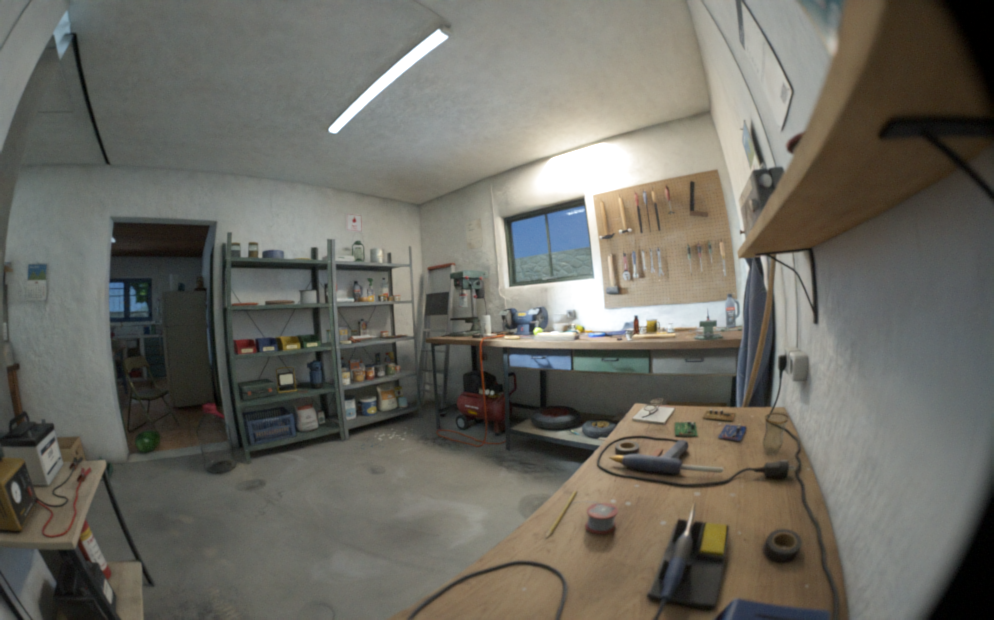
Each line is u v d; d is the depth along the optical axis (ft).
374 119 6.585
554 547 1.283
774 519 0.853
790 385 1.946
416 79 5.302
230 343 6.804
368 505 5.368
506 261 10.362
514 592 1.012
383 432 9.431
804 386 1.540
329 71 4.735
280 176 8.856
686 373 4.785
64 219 4.416
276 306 7.748
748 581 0.601
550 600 0.927
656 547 1.073
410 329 12.436
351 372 9.985
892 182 0.251
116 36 2.144
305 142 7.145
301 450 7.852
